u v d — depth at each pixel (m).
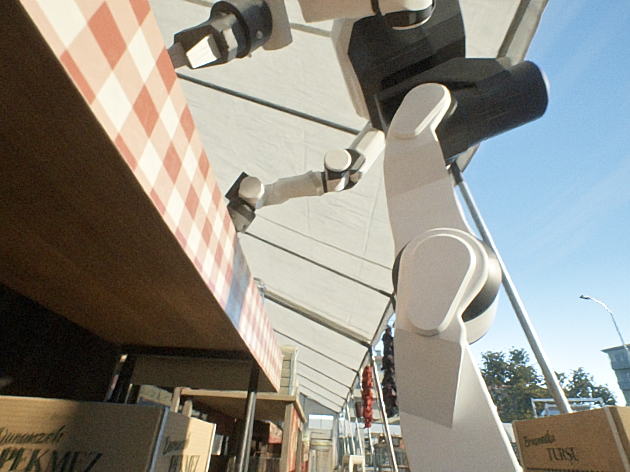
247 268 0.714
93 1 0.235
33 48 0.314
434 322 0.404
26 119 0.384
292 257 4.229
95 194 0.494
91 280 0.759
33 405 0.512
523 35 1.393
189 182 0.405
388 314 4.145
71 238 0.606
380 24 0.756
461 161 2.001
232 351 1.224
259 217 3.787
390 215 0.567
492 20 1.435
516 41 1.435
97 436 0.492
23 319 1.423
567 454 0.822
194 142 0.415
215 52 0.519
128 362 1.204
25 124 0.391
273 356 1.127
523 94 0.612
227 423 3.490
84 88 0.230
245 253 4.789
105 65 0.250
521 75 0.614
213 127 2.869
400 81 0.728
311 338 6.582
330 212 3.021
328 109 2.206
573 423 0.811
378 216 2.771
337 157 0.973
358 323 4.949
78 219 0.552
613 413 0.709
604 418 0.730
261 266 4.862
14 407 0.511
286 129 2.504
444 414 0.392
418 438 0.394
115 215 0.537
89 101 0.235
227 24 0.528
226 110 2.649
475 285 0.418
